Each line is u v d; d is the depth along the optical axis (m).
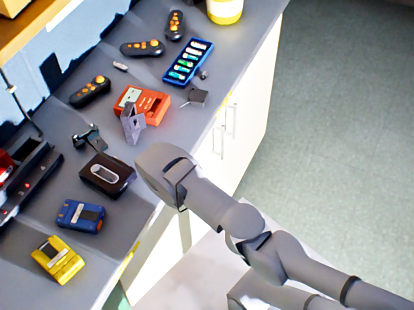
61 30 1.260
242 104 1.616
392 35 2.774
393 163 2.230
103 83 1.287
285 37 2.795
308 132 2.356
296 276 0.683
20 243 1.038
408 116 2.401
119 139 1.207
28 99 1.234
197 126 1.227
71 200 1.068
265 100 1.969
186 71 1.332
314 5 2.967
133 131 1.148
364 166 2.223
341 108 2.446
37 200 1.103
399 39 2.751
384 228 2.028
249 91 1.643
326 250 1.972
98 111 1.268
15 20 0.772
